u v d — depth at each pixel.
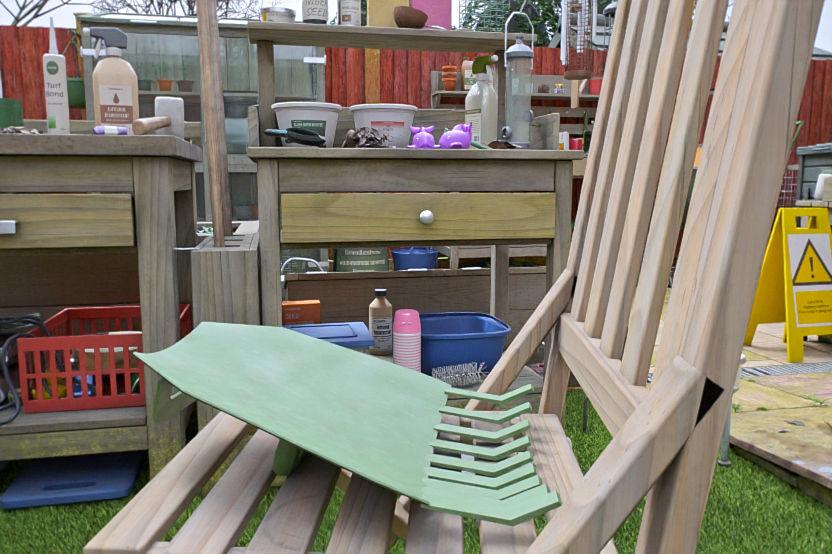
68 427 1.438
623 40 0.747
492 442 0.696
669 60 0.553
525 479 0.556
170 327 1.452
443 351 1.739
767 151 0.359
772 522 1.446
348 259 4.193
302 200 1.487
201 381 0.588
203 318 1.468
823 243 2.737
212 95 1.496
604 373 0.561
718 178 0.396
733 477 1.645
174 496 0.553
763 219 0.364
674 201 0.490
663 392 0.399
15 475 1.670
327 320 2.132
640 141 0.637
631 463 0.388
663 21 0.620
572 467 0.641
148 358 0.580
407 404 0.713
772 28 0.357
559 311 0.791
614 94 0.738
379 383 0.730
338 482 0.808
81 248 1.404
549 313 0.792
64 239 1.371
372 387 0.719
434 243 1.588
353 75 4.588
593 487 0.406
